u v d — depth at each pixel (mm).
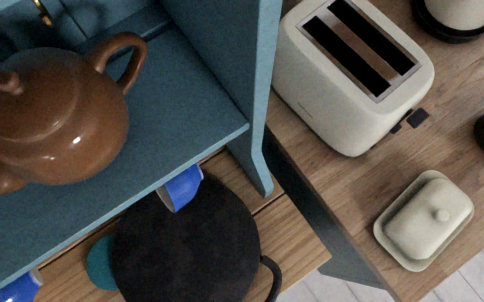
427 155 711
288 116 733
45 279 672
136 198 414
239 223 672
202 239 663
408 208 634
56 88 306
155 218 674
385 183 695
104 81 343
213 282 642
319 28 593
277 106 740
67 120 311
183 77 448
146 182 410
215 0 287
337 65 552
